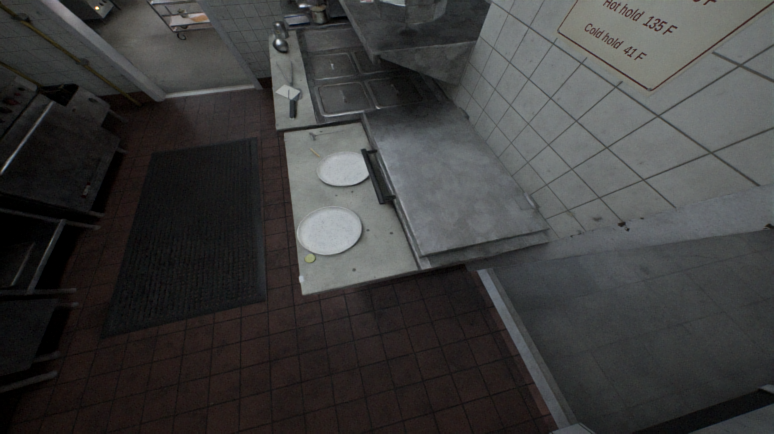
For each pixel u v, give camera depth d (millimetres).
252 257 1590
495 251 727
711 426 1073
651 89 408
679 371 1261
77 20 1856
